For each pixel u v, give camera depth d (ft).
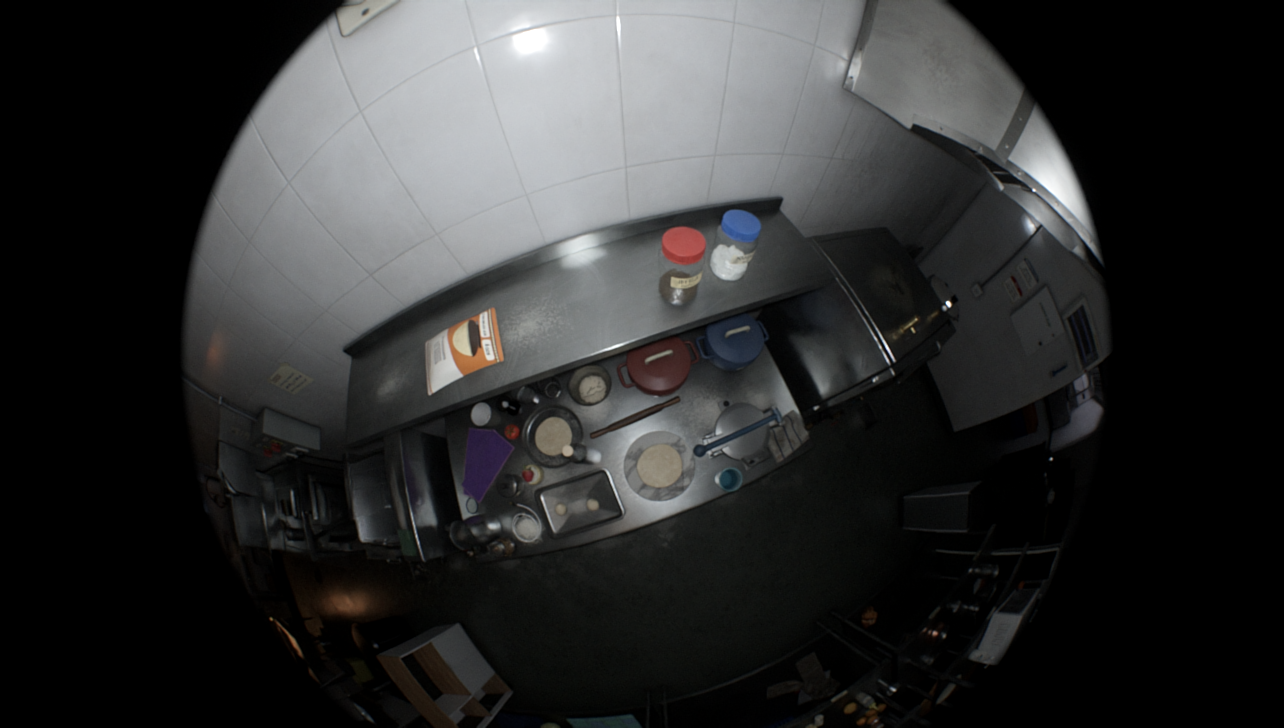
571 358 1.630
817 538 4.830
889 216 2.836
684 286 1.567
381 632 2.328
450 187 1.130
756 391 3.417
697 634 4.065
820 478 5.406
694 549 4.946
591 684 3.380
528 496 2.923
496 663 3.397
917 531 4.414
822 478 5.402
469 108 0.795
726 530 5.086
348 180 0.680
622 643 3.991
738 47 0.831
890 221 2.973
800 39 0.726
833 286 2.357
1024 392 2.373
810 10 0.492
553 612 4.282
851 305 2.202
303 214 0.576
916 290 2.271
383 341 1.717
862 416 5.980
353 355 1.672
